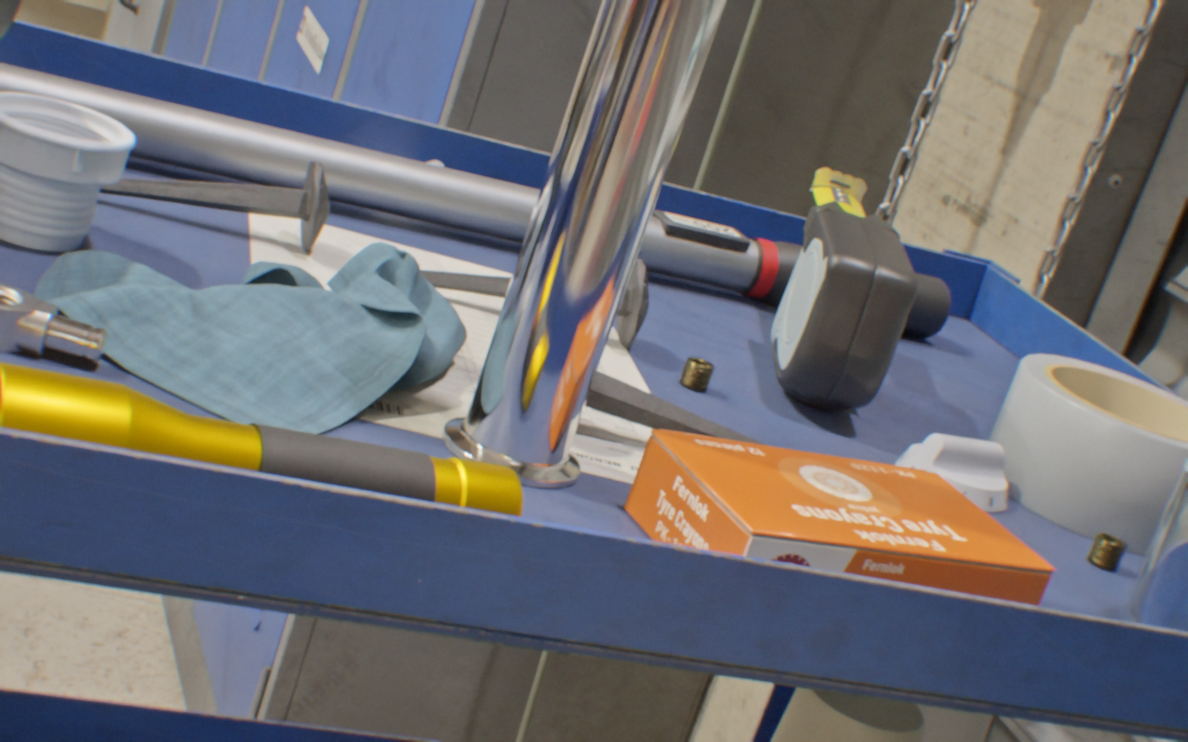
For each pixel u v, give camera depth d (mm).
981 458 819
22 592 2266
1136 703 635
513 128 1703
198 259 787
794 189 1808
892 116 1809
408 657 1874
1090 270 1620
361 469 567
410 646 1870
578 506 664
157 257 772
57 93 856
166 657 2232
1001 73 1722
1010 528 795
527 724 1791
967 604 598
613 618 561
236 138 889
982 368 1046
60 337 632
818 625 584
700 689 1992
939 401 951
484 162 1024
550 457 673
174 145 879
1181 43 1563
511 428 665
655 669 1966
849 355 827
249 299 697
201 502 509
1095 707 630
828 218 880
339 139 996
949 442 810
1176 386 1553
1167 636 628
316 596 530
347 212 929
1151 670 631
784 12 1738
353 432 661
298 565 524
